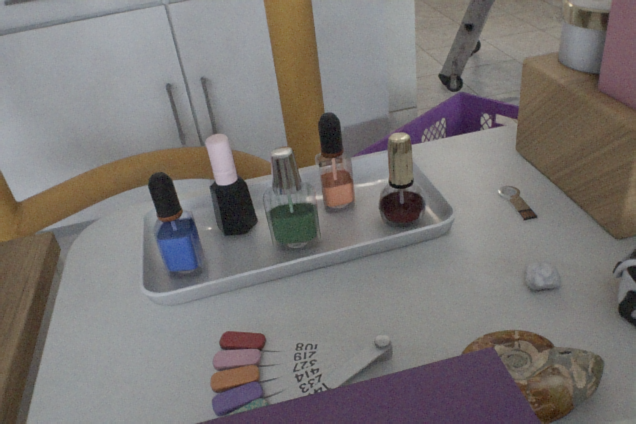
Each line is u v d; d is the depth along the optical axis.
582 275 0.378
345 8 1.578
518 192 0.462
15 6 1.400
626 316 0.325
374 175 0.506
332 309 0.379
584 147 0.414
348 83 1.705
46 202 1.261
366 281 0.398
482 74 2.562
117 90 1.560
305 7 0.907
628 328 0.337
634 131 0.358
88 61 1.499
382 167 0.510
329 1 1.557
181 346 0.366
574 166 0.433
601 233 0.412
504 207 0.451
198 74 1.587
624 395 0.300
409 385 0.178
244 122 1.699
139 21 1.473
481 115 1.804
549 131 0.456
